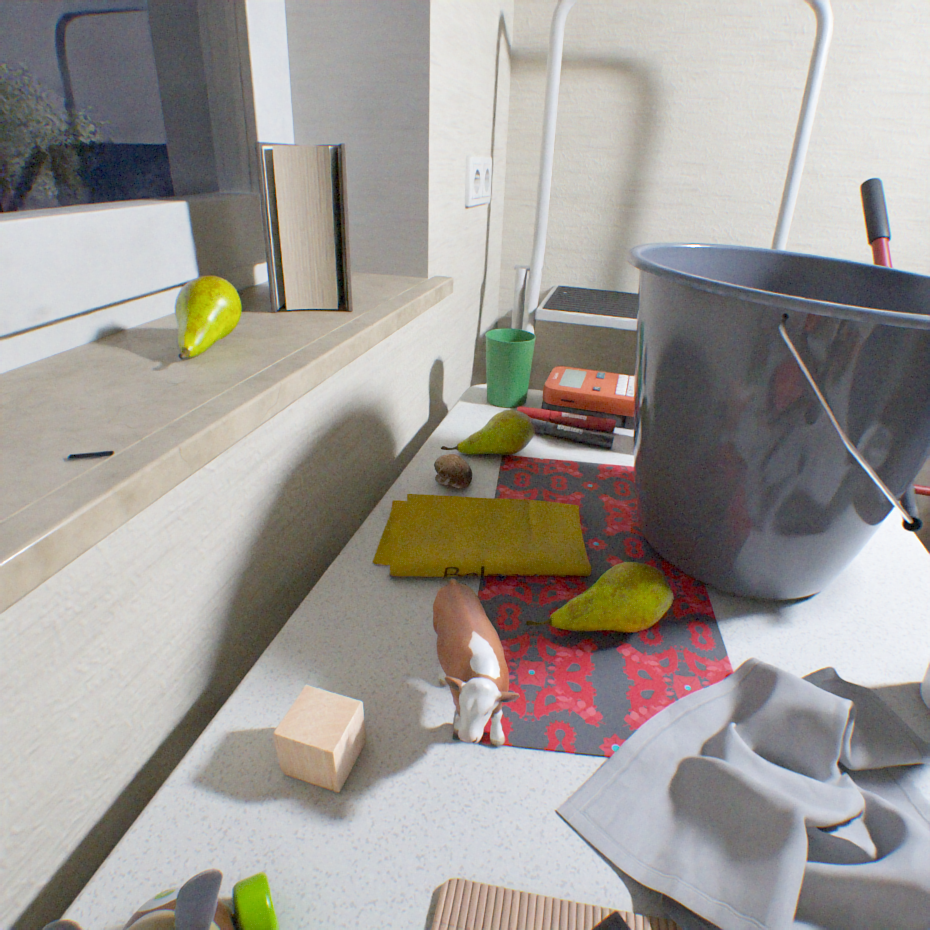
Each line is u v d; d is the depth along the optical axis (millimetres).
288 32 730
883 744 364
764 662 422
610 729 393
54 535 268
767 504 444
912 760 362
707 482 466
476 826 332
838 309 346
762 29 978
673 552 534
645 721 399
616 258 1221
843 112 1001
